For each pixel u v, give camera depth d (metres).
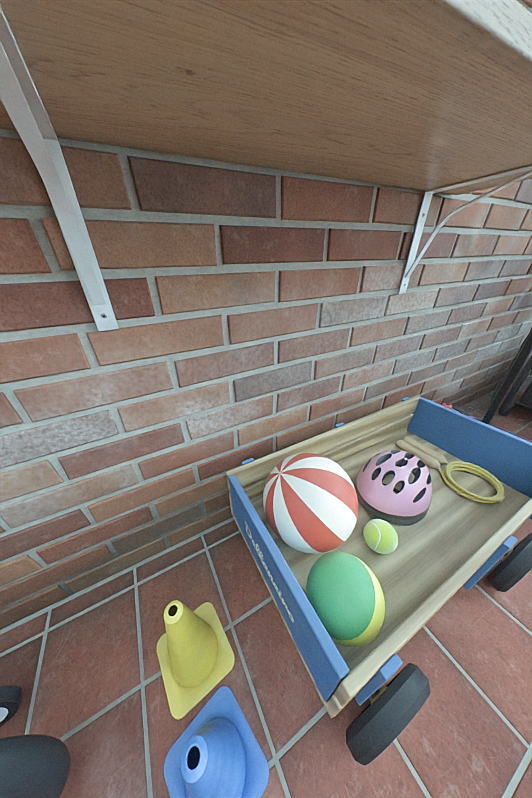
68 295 0.349
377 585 0.367
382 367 0.804
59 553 0.539
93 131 0.269
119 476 0.522
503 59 0.191
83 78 0.195
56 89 0.205
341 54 0.181
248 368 0.552
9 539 0.470
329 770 0.394
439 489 0.640
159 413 0.500
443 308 0.824
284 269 0.491
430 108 0.250
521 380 1.103
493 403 0.650
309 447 0.625
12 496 0.437
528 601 0.577
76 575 0.597
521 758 0.398
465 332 0.966
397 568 0.479
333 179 0.456
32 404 0.387
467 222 0.678
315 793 0.377
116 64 0.182
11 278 0.318
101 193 0.318
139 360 0.439
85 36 0.160
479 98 0.237
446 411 0.729
